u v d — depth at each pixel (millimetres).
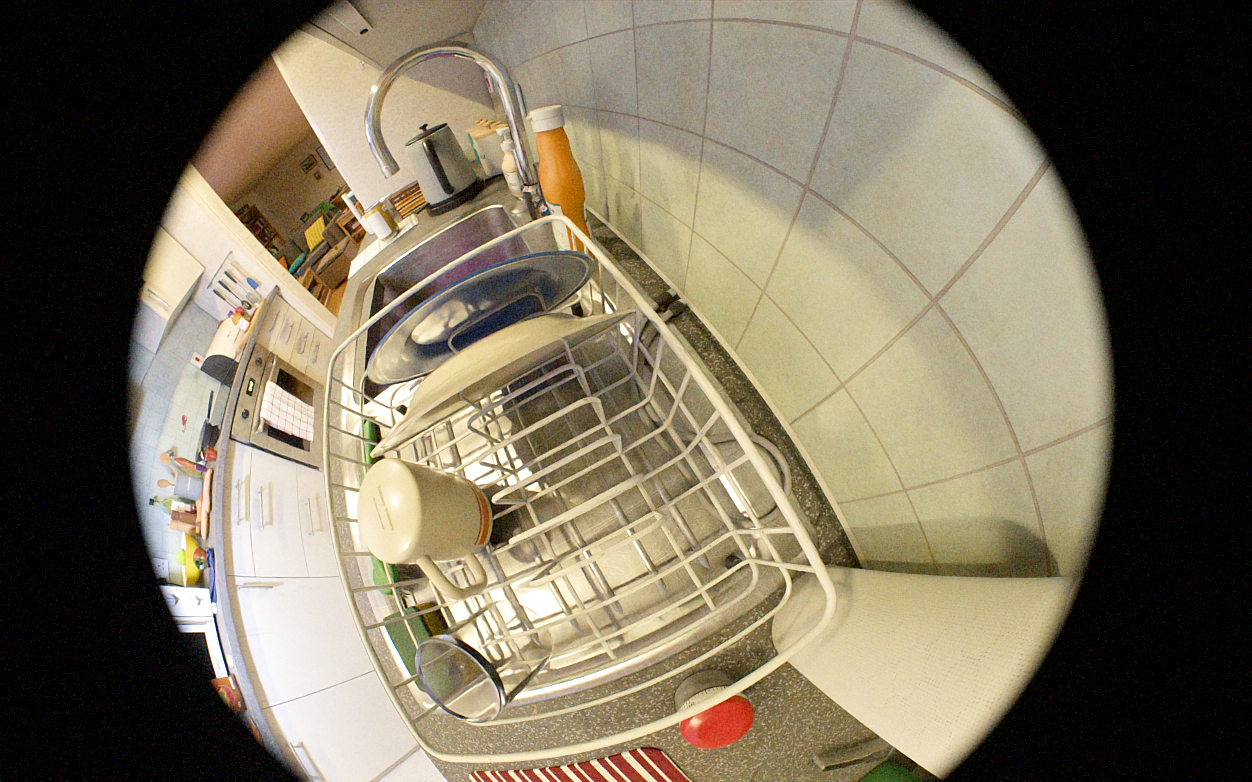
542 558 234
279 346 816
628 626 186
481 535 205
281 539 523
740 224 183
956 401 80
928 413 102
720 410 147
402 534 132
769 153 116
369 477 148
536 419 288
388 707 469
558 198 256
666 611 189
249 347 564
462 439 285
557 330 112
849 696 67
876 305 114
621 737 78
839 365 165
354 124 320
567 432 280
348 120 294
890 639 67
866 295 118
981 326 54
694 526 238
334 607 612
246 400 521
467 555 195
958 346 71
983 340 55
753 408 273
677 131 164
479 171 629
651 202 270
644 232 326
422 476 158
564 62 184
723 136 135
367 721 325
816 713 129
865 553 190
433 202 492
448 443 257
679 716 83
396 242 501
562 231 306
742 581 208
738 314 253
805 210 124
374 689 488
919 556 121
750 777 99
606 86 178
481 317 219
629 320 321
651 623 202
